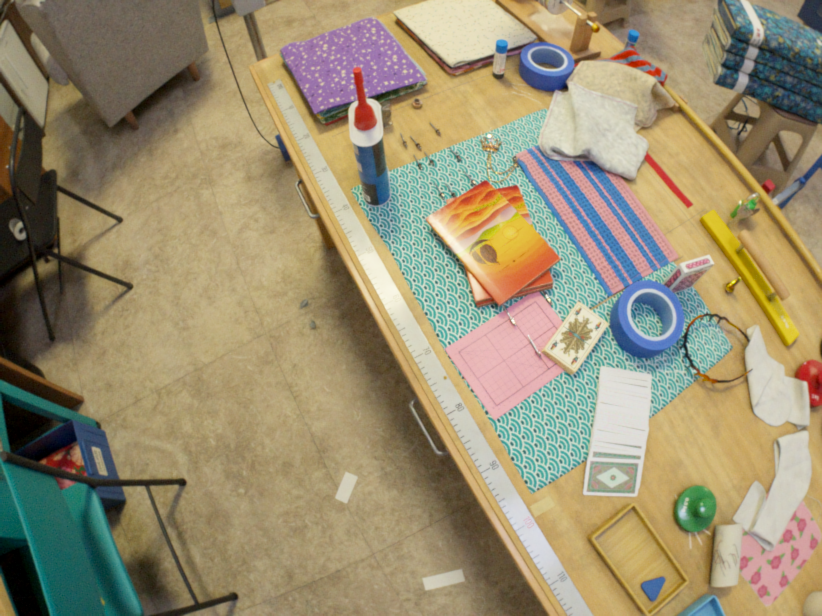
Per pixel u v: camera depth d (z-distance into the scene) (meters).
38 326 1.608
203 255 1.738
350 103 0.941
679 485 0.659
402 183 0.886
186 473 1.403
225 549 1.305
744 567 0.591
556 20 1.082
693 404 0.713
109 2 1.307
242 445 1.451
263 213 1.811
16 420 1.301
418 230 0.845
